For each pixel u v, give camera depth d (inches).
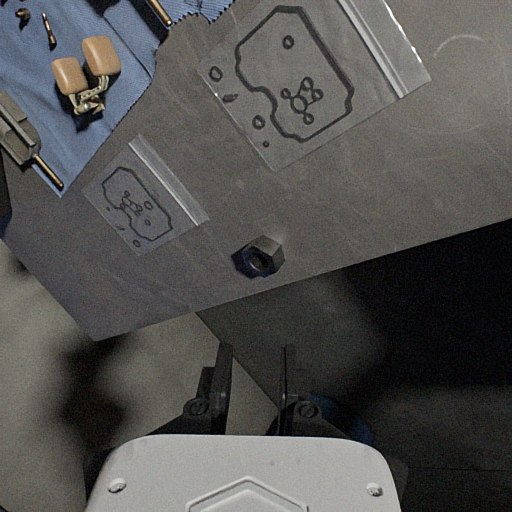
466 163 10.14
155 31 11.78
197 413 7.36
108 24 12.29
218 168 13.67
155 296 19.87
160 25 11.60
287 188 12.90
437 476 85.91
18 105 16.35
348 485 5.65
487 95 9.13
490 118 9.37
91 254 20.27
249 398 93.56
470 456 77.48
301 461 5.91
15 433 62.75
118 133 14.76
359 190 11.83
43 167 17.10
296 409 7.59
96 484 5.39
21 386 64.96
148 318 21.37
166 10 11.28
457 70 9.11
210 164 13.72
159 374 81.31
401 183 11.16
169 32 11.64
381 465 6.05
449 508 91.30
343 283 66.67
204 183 14.32
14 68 15.24
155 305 20.34
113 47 12.56
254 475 5.62
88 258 20.62
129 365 77.91
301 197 12.86
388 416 81.20
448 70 9.19
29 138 16.25
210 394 7.64
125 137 14.72
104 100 14.04
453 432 75.57
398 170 10.99
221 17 10.74
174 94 12.76
